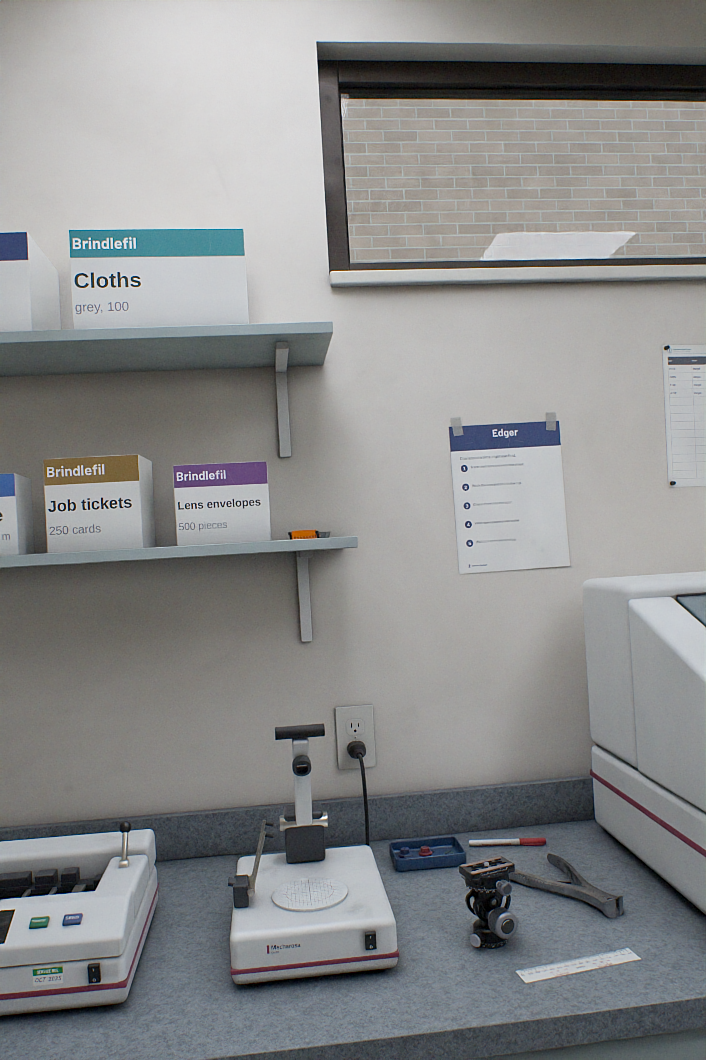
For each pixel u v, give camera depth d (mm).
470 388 1574
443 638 1558
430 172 5221
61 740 1480
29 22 1499
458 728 1558
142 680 1498
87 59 1509
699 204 5411
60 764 1479
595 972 1021
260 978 1023
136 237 1294
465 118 5253
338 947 1033
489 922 1087
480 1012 950
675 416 1615
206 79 1532
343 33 1561
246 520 1339
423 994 995
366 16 1567
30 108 1497
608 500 1598
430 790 1544
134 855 1206
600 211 5337
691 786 1136
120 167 1512
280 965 1025
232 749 1512
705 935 1096
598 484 1597
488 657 1567
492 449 1575
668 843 1213
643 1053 963
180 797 1501
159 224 1517
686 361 1620
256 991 1023
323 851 1243
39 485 1485
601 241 5333
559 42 1607
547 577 1582
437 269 1550
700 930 1110
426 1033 918
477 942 1087
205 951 1133
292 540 1292
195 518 1330
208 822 1486
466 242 5237
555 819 1554
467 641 1563
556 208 5305
